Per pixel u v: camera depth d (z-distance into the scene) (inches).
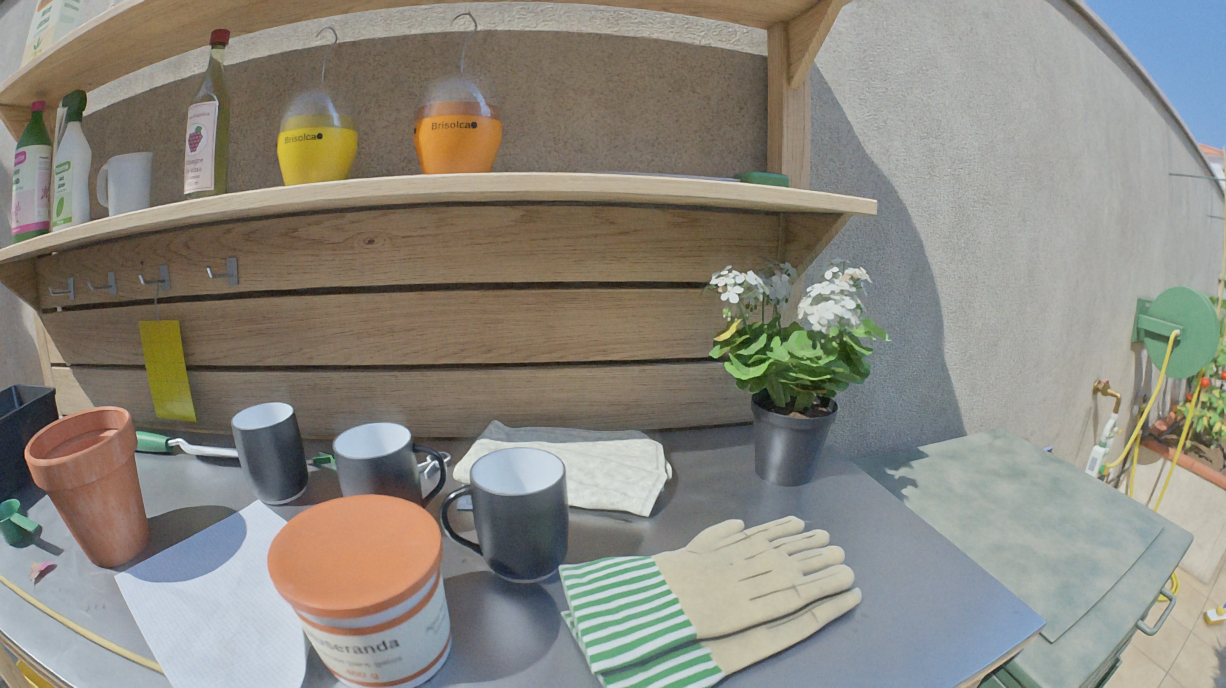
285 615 10.95
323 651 8.63
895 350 32.72
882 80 27.53
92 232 12.44
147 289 18.94
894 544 16.16
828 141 27.85
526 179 16.83
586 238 23.97
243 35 18.91
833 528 17.70
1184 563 32.89
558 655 11.64
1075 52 30.80
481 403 24.91
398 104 22.57
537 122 24.41
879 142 28.56
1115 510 19.15
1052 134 32.04
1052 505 21.80
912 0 26.41
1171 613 26.84
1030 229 33.60
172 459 17.93
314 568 9.03
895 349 32.70
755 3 21.18
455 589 13.95
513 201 23.79
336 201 15.86
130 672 5.86
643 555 16.50
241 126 20.50
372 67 21.66
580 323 24.95
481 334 24.06
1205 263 53.22
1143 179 38.17
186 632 8.53
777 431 20.53
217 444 20.28
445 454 22.74
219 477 17.61
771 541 15.62
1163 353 38.49
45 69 9.06
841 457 23.91
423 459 22.64
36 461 6.68
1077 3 28.59
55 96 12.51
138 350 19.47
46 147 12.46
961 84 28.81
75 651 4.91
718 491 21.00
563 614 12.81
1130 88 34.33
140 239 18.14
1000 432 34.10
